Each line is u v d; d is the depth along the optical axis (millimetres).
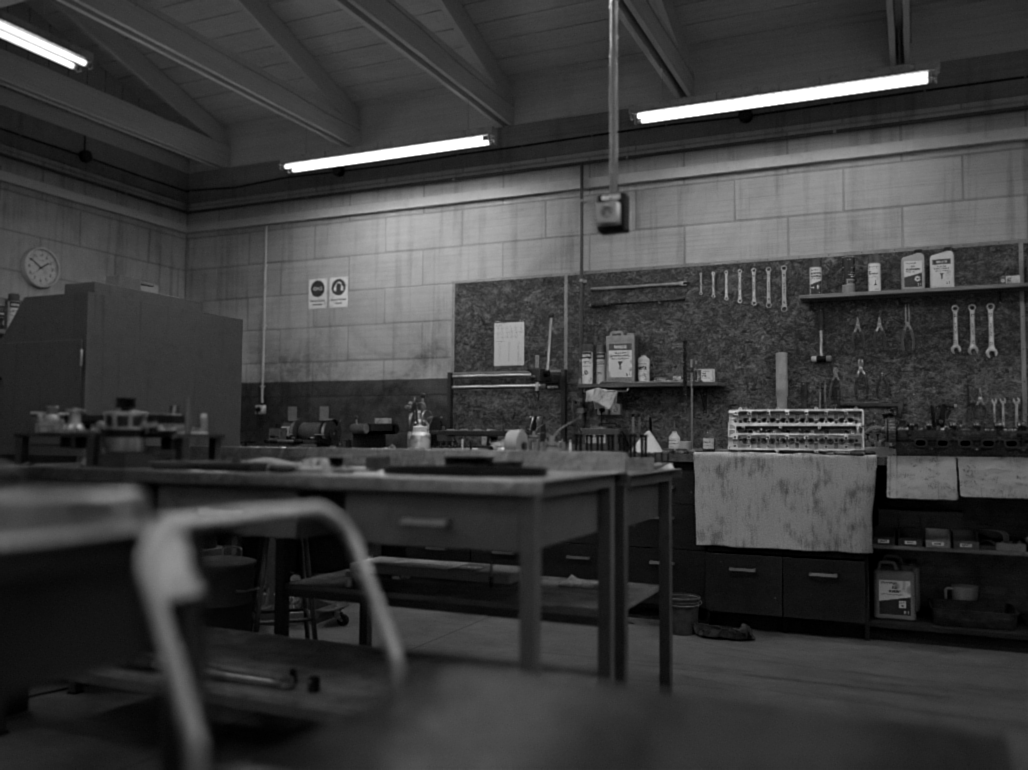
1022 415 4587
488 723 1028
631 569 4778
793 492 4425
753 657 3960
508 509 2165
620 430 5173
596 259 5600
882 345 4877
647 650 4077
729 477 4553
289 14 5590
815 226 5074
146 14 4605
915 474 4110
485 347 5859
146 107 6712
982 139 4713
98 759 2663
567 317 5636
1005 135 4670
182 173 6962
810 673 3697
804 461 4408
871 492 4281
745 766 897
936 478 4057
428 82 6050
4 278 5586
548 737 982
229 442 4089
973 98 4776
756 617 4559
